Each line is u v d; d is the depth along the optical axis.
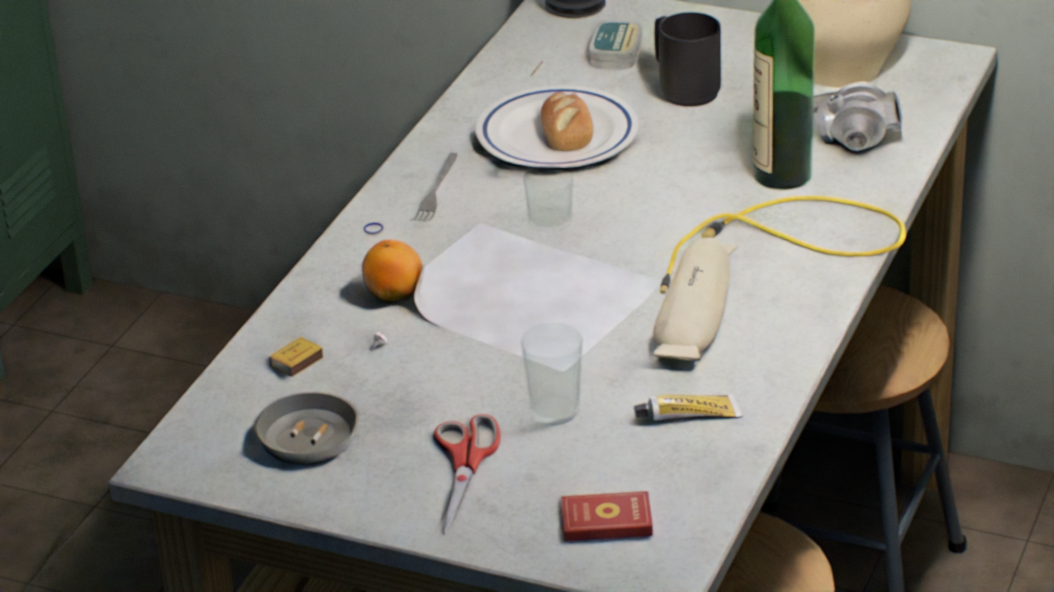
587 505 2.823
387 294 3.168
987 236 3.867
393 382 3.056
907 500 4.016
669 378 3.038
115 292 4.604
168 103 4.352
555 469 2.903
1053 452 4.037
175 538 2.976
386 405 3.018
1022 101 3.719
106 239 4.584
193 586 3.010
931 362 3.534
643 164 3.443
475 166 3.458
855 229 3.287
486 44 4.031
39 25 4.298
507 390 3.032
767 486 2.884
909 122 3.502
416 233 3.326
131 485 2.914
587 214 3.345
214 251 4.498
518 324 3.143
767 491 2.889
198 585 3.006
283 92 4.242
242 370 3.090
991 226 3.855
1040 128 3.732
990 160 3.793
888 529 3.593
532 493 2.869
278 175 4.345
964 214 3.862
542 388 3.033
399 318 3.167
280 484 2.903
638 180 3.410
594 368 3.061
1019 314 3.921
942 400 3.933
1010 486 4.034
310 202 4.350
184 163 4.413
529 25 3.783
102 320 4.532
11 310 4.571
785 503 4.024
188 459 2.949
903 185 3.369
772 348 3.079
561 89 3.582
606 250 3.273
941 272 3.801
